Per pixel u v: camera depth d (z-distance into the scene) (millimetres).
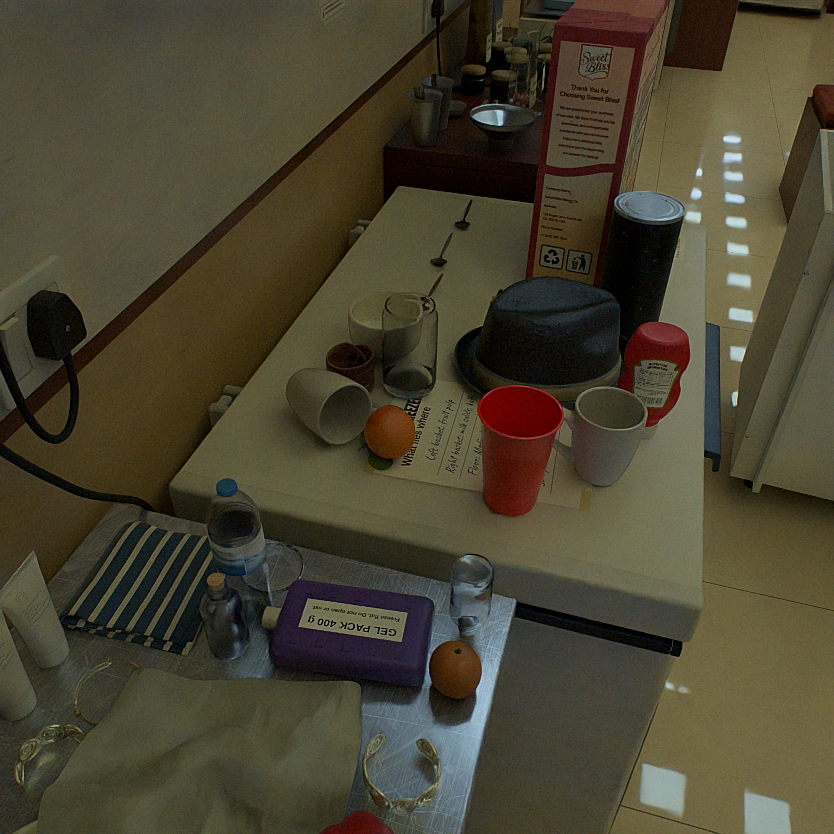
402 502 950
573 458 971
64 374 819
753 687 1705
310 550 876
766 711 1662
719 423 1130
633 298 1179
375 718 722
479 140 1721
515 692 1021
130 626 786
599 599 868
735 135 4331
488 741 1112
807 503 2140
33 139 716
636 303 1183
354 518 926
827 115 3165
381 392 1117
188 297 1031
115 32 796
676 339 953
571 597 879
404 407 1089
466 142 1711
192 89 949
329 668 742
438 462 1003
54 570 865
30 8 684
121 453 949
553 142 1189
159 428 1022
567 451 969
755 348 2198
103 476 921
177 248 983
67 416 837
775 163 4024
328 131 1382
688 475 993
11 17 666
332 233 1496
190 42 926
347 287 1343
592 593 866
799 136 3527
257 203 1171
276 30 1127
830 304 1677
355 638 748
